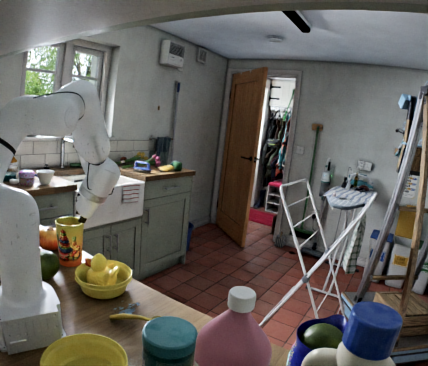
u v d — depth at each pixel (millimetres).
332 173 3383
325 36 2432
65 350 465
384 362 280
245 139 3547
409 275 1611
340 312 2321
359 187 2927
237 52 3504
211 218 4279
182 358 465
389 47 2351
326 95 3334
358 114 3173
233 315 342
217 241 3641
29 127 550
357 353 281
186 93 3381
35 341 481
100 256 724
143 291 757
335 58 3092
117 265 789
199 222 4081
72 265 816
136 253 2354
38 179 1761
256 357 323
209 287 2567
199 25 2606
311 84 3409
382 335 268
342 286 2776
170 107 3213
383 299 1920
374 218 3184
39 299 518
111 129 2633
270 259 3281
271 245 3697
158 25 2692
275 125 5242
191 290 2478
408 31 1898
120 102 2649
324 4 200
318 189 3492
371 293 2313
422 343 1647
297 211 3649
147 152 3053
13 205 463
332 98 3303
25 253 484
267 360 331
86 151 682
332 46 2682
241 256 3285
